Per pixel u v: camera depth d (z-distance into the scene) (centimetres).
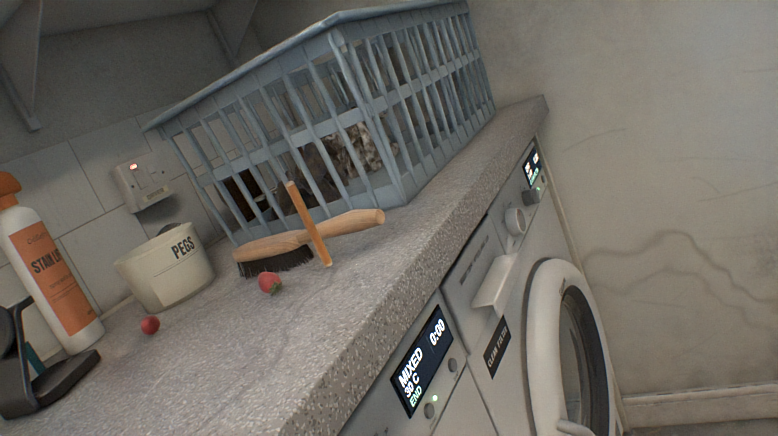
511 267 71.5
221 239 104.4
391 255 51.4
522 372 79.5
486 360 67.4
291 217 75.5
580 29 98.5
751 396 113.4
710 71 91.7
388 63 67.7
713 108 94.1
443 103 117.0
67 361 58.9
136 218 90.6
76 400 49.3
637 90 98.8
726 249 103.7
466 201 60.4
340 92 126.5
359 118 63.1
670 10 90.3
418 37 77.1
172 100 103.7
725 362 113.8
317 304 47.2
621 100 100.9
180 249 68.5
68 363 58.2
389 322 42.2
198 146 75.7
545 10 99.7
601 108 103.2
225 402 36.1
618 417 127.7
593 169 109.1
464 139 87.8
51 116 81.3
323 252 55.7
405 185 67.3
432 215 58.2
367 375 38.3
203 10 115.8
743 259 102.9
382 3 112.8
